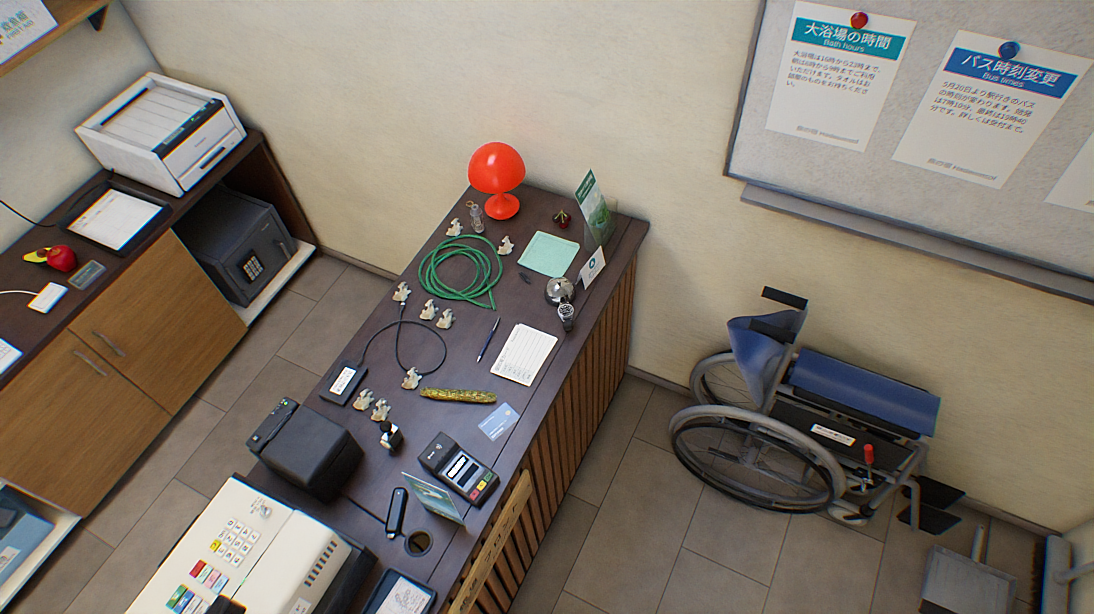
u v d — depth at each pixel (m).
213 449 2.510
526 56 1.601
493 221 1.871
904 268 1.555
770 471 2.160
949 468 2.078
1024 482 1.954
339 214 2.704
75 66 2.192
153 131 2.235
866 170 1.388
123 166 2.268
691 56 1.390
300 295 2.921
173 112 2.290
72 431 2.141
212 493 2.405
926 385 1.832
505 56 1.632
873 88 1.244
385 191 2.395
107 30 2.246
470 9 1.569
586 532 2.227
